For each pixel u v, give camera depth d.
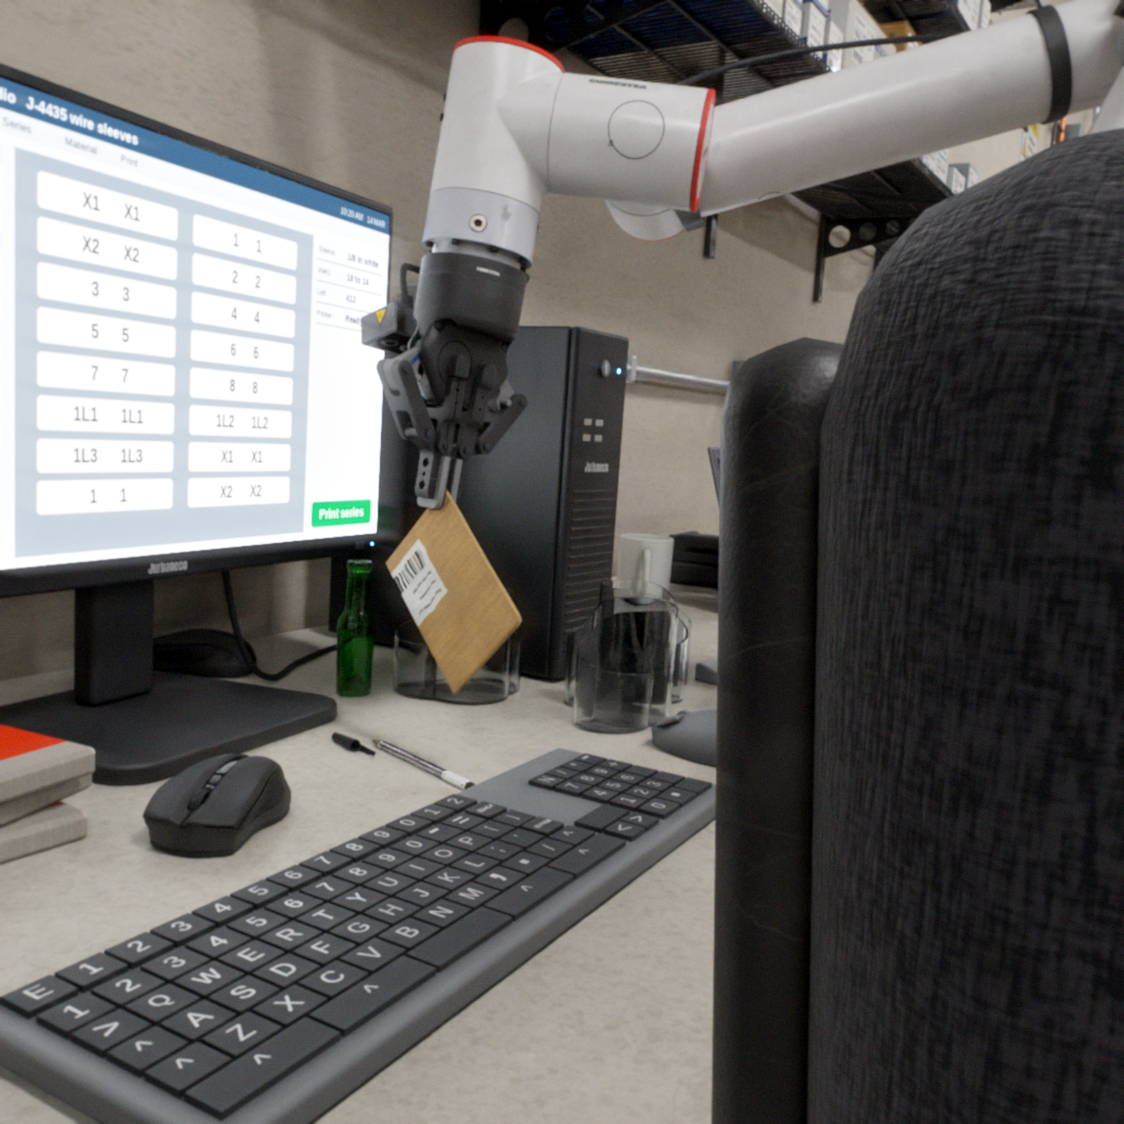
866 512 0.089
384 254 0.989
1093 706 0.075
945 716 0.082
